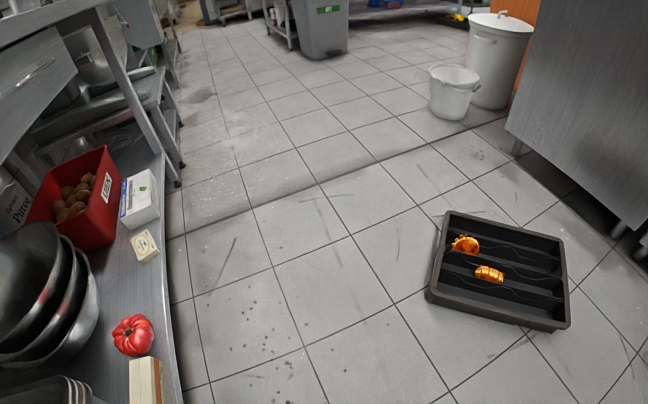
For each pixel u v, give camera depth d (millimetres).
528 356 655
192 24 4633
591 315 691
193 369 725
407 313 808
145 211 831
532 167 1196
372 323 799
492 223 905
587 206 995
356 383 681
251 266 974
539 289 783
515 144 1230
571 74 779
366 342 760
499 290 761
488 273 769
